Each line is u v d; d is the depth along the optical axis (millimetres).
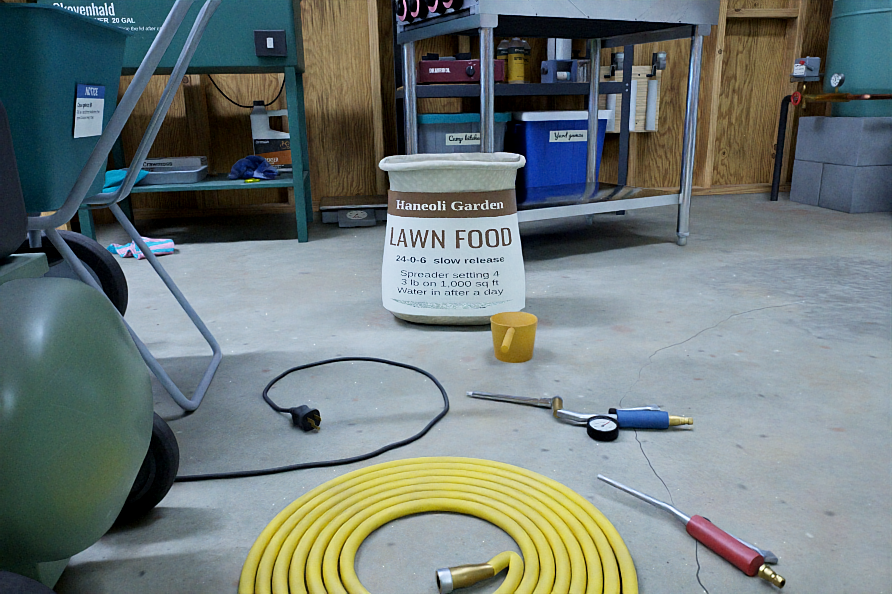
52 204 968
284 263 2081
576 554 694
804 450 917
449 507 790
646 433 973
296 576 670
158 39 943
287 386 1164
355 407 1077
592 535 730
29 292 548
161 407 1092
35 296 545
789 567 690
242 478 878
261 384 1174
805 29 3282
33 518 505
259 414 1060
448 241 1377
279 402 1101
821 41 3310
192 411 1075
